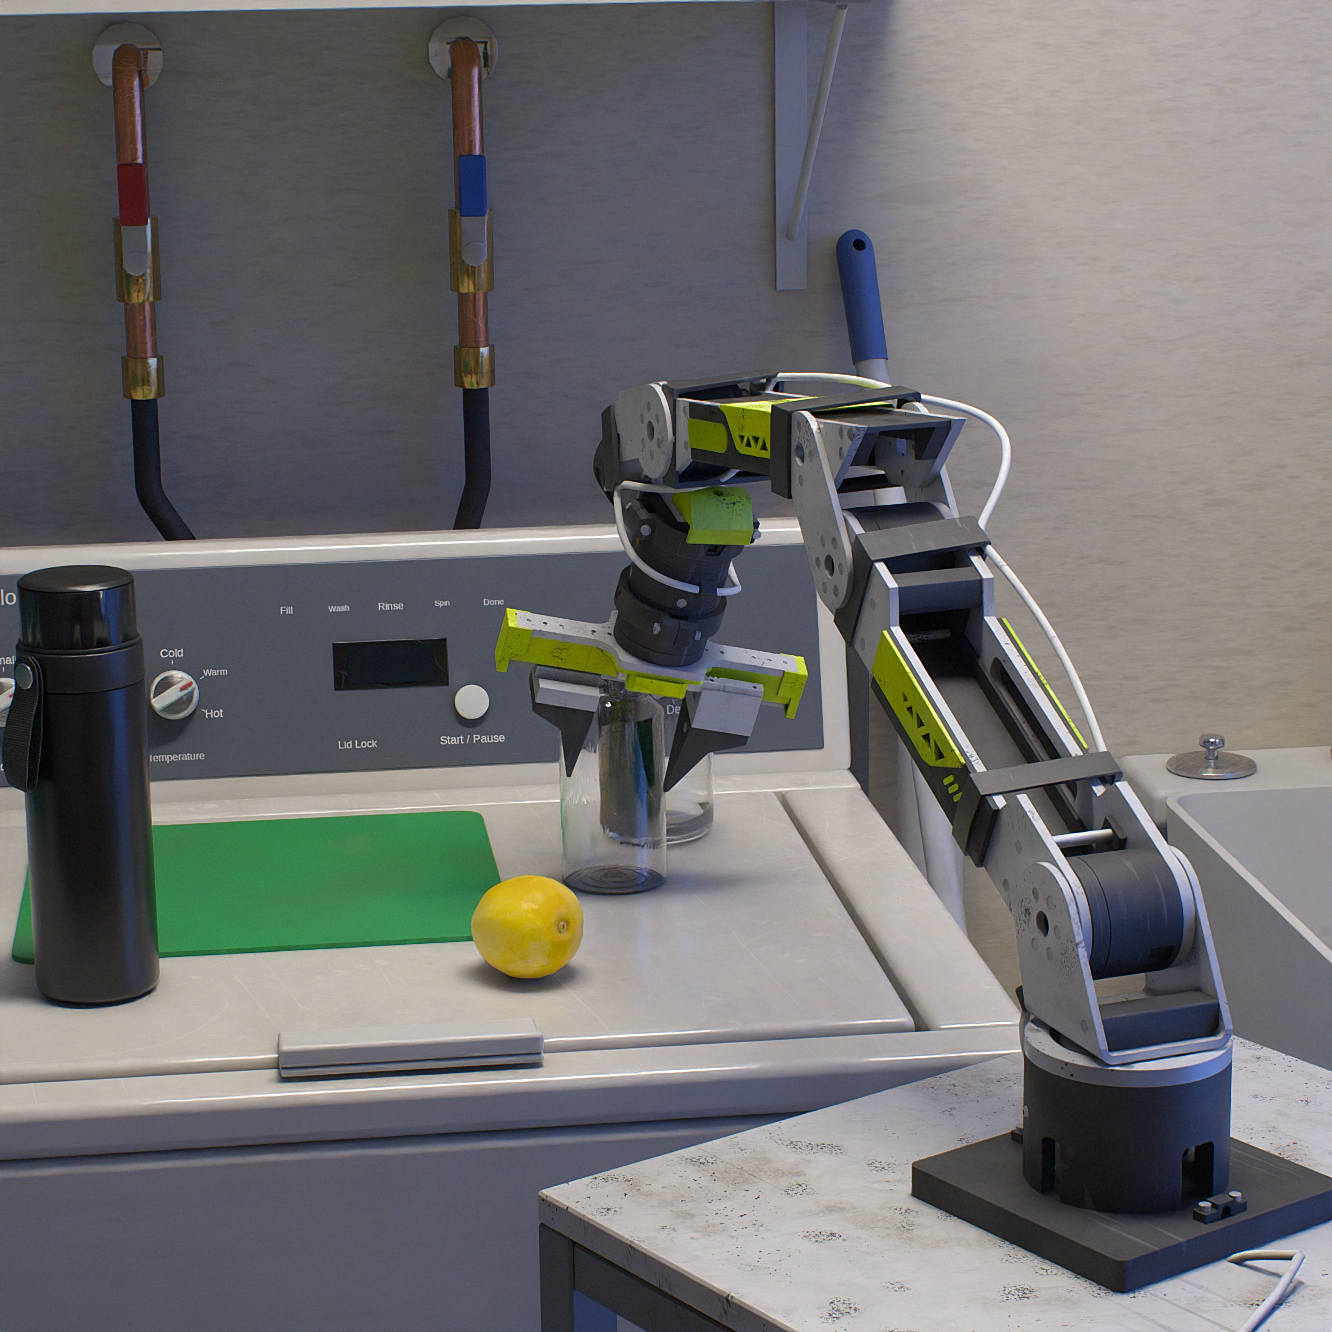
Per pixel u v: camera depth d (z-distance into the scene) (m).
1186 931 1.479
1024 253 2.455
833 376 1.816
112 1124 1.698
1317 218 2.478
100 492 2.408
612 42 2.380
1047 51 2.422
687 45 2.388
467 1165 1.728
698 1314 1.441
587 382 2.435
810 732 2.308
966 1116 1.617
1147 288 2.474
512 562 2.286
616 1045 1.785
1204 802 2.444
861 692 2.441
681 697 1.954
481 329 2.376
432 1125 1.721
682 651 1.941
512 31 2.369
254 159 2.367
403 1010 1.827
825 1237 1.475
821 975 1.875
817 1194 1.524
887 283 2.447
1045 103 2.431
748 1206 1.511
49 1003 1.847
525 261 2.409
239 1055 1.763
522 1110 1.725
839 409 1.723
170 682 2.239
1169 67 2.437
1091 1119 1.454
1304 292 2.490
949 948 1.922
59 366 2.383
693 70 2.392
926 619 1.689
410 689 2.275
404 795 2.264
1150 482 2.509
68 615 1.786
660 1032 1.790
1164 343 2.485
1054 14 2.417
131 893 1.832
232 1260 1.724
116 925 1.829
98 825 1.813
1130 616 2.532
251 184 2.370
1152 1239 1.431
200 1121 1.704
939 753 1.570
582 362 2.431
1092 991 1.450
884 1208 1.507
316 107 2.364
